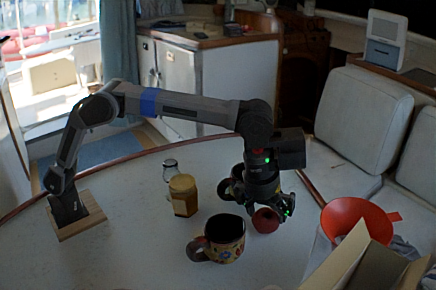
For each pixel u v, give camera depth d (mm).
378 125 1191
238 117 501
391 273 305
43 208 737
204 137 1064
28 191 1608
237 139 1075
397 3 1587
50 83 3611
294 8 2345
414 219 1034
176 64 1704
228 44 1579
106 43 2078
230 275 588
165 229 703
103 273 574
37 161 2140
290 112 2874
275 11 2327
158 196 808
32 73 3374
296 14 2168
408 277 250
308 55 2226
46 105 3205
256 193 576
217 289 557
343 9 2043
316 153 1487
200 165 937
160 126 2359
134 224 712
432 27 1463
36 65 3366
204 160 961
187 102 495
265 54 1782
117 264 600
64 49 3893
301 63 2661
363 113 1264
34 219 694
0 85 1435
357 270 351
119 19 2031
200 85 1612
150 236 681
